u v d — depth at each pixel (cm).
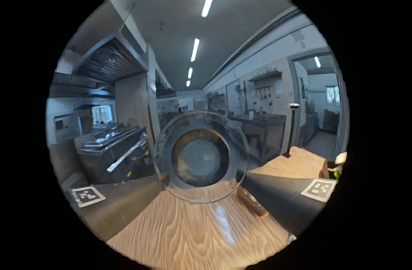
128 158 103.0
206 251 6.4
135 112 184.9
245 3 44.2
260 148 151.6
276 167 35.2
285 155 40.2
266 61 137.9
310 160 23.6
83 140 57.2
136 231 9.7
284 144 128.4
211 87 559.1
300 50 47.1
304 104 92.8
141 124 191.7
